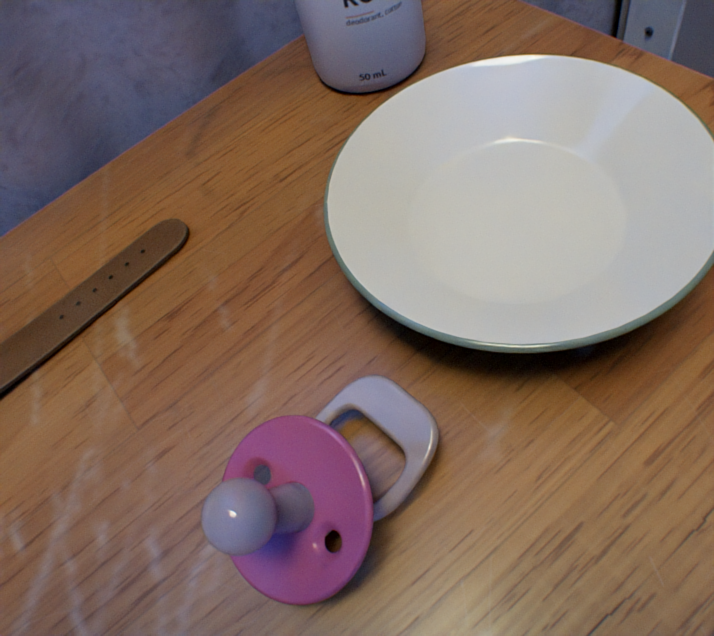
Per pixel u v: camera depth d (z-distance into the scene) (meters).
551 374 0.152
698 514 0.127
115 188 0.229
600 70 0.175
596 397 0.146
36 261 0.216
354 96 0.229
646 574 0.123
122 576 0.146
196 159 0.228
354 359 0.166
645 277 0.142
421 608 0.129
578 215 0.167
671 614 0.119
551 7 0.382
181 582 0.143
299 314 0.178
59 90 0.229
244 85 0.248
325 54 0.216
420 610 0.129
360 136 0.180
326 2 0.196
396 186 0.181
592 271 0.157
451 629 0.126
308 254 0.190
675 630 0.117
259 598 0.137
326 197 0.167
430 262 0.169
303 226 0.197
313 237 0.194
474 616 0.126
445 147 0.188
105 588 0.145
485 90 0.187
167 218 0.213
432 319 0.142
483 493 0.140
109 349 0.186
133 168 0.234
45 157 0.230
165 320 0.188
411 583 0.132
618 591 0.123
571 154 0.180
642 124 0.167
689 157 0.154
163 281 0.197
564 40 0.222
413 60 0.222
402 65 0.220
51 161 0.232
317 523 0.128
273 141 0.224
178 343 0.182
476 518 0.137
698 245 0.138
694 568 0.122
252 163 0.220
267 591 0.129
